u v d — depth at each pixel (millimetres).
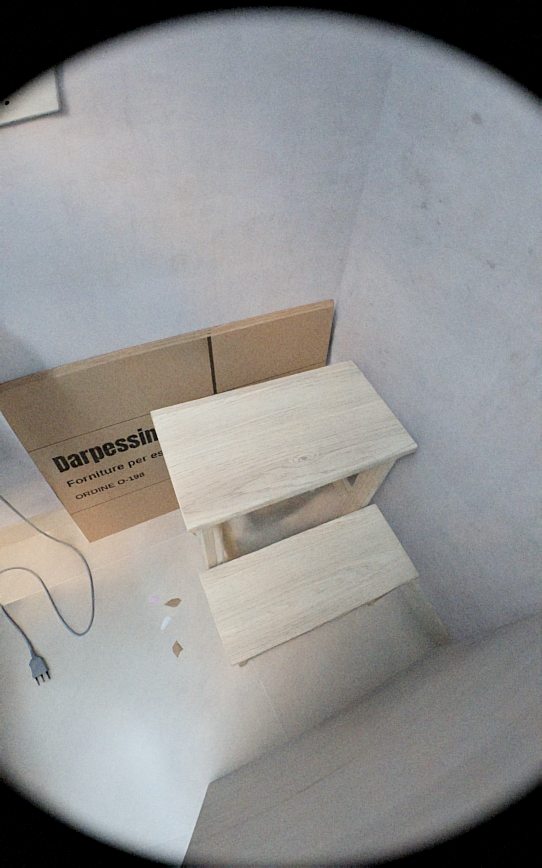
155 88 385
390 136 528
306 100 468
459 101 409
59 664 774
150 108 401
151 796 650
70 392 637
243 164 505
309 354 846
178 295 625
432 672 632
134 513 944
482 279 488
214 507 535
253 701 774
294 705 776
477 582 687
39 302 522
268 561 725
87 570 897
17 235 440
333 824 261
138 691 764
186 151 459
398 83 473
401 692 621
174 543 964
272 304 735
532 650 410
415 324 629
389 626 889
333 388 693
